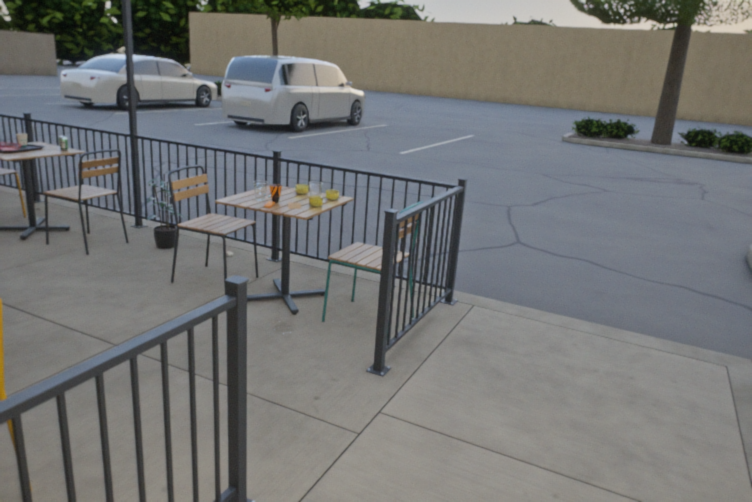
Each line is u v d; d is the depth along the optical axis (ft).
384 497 7.517
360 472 7.945
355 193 14.439
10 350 10.400
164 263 15.196
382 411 9.388
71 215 18.836
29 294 12.749
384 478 7.864
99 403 4.855
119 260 15.174
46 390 4.297
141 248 16.208
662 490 8.028
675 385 10.890
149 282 13.886
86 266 14.598
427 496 7.591
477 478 7.996
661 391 10.638
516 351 11.769
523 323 13.130
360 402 9.594
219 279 14.393
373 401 9.650
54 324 11.478
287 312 12.803
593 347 12.200
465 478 7.979
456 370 10.845
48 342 10.774
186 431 8.533
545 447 8.775
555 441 8.938
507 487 7.864
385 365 10.842
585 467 8.388
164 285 13.775
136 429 5.303
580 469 8.336
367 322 12.599
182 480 7.552
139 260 15.279
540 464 8.381
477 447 8.659
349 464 8.088
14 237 16.345
